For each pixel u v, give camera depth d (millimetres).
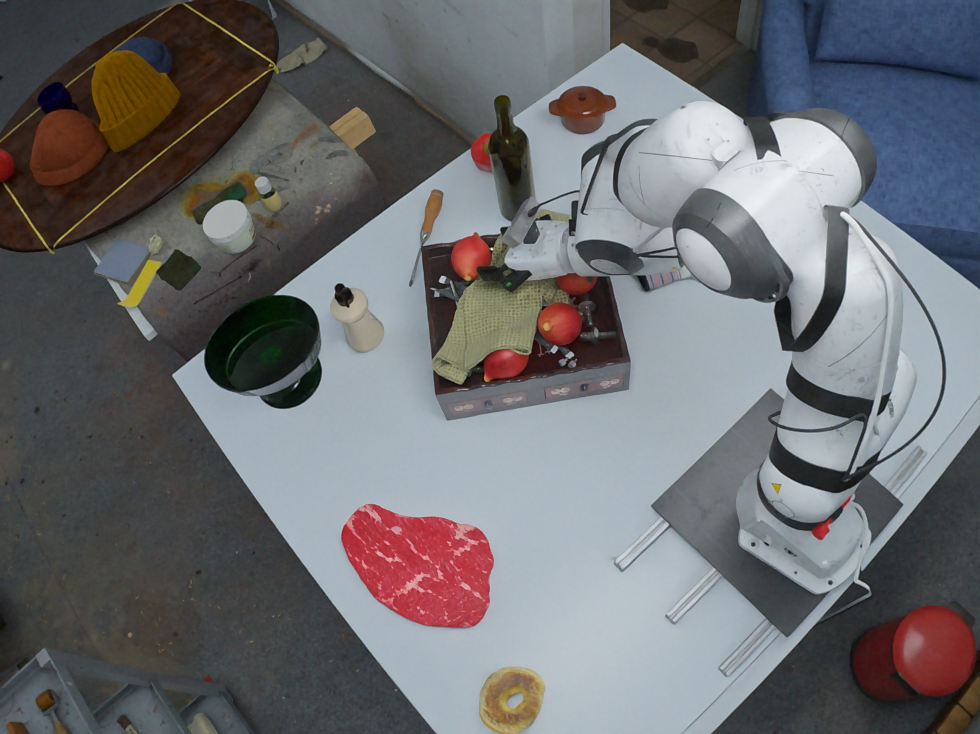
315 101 2843
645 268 1092
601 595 1146
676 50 2769
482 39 2091
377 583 1172
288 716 1809
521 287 1281
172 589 1997
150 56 1756
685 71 2710
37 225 1626
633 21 2873
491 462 1267
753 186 626
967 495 1880
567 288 1251
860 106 1879
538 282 1280
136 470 2183
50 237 1600
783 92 1810
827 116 654
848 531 1044
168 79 1711
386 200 2561
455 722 1077
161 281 1547
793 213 623
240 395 1379
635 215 834
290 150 1682
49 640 1950
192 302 1515
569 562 1175
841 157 638
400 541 1202
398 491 1260
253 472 1303
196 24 1910
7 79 3265
